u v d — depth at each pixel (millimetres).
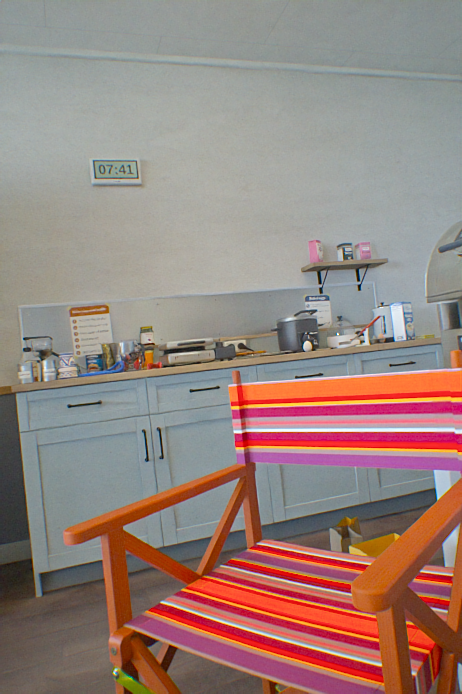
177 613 926
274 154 3230
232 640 824
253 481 1241
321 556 1117
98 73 2939
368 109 3448
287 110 3273
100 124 2926
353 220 3368
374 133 3451
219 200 3108
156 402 2367
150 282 2960
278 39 2996
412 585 936
